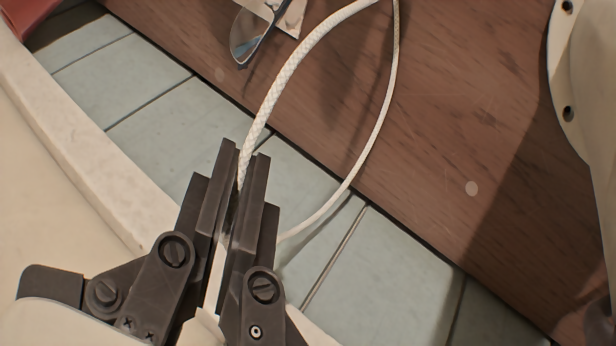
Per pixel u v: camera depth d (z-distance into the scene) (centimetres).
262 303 11.1
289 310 24.6
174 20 37.6
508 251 29.2
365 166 33.1
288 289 27.2
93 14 42.5
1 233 22.3
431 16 26.2
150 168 30.2
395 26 27.4
